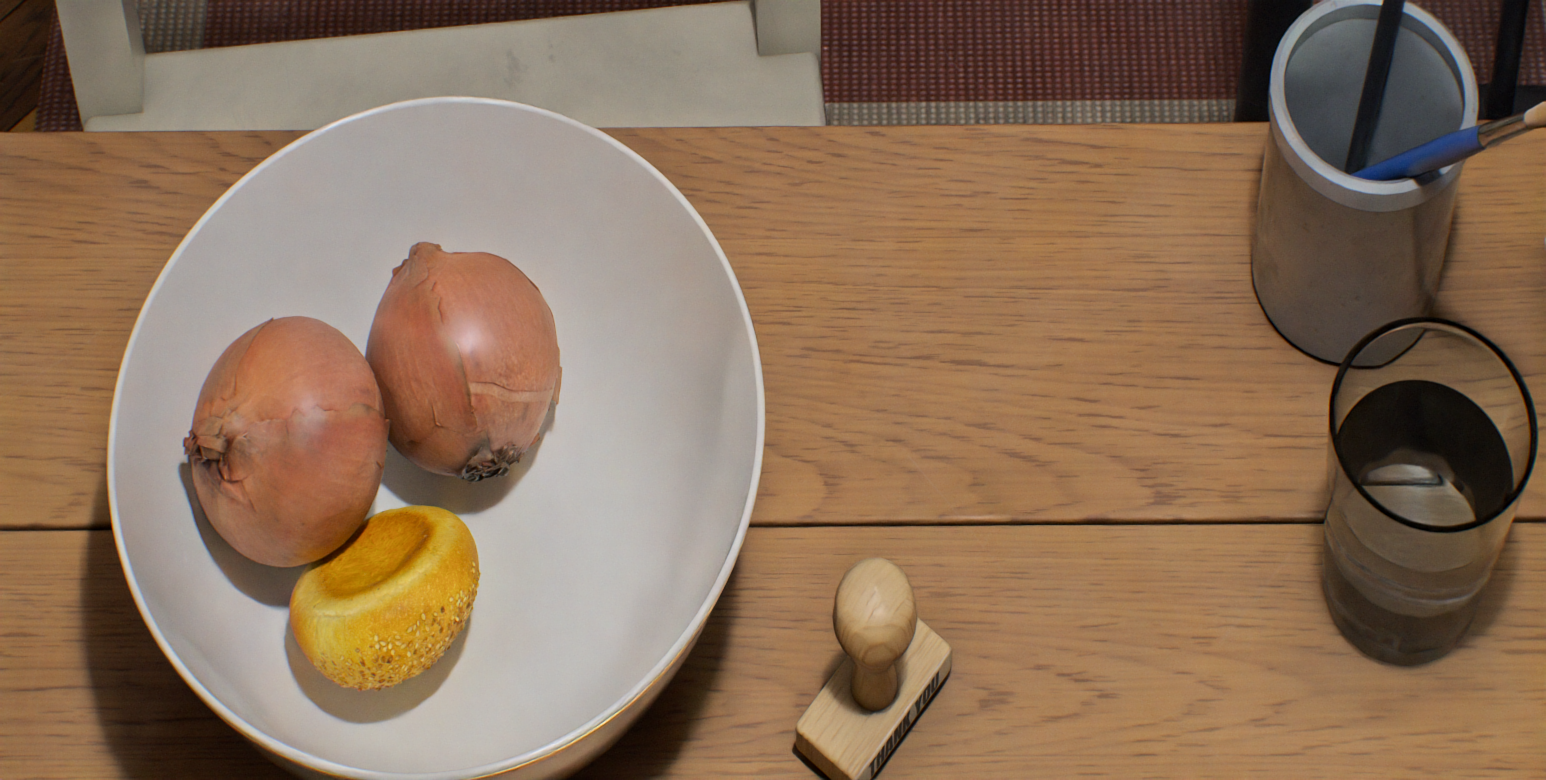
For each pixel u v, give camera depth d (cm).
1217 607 125.7
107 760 123.5
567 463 126.9
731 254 133.9
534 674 122.6
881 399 130.4
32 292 133.8
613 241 125.6
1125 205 134.7
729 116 174.9
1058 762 122.6
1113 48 234.8
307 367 118.9
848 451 129.3
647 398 126.0
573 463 126.9
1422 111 129.1
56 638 126.1
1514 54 170.2
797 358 131.5
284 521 118.9
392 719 121.7
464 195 126.8
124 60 173.1
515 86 176.1
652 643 121.5
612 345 126.9
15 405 131.2
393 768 120.1
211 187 136.1
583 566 124.7
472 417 121.2
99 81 173.9
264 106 175.7
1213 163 135.6
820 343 131.8
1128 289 132.7
